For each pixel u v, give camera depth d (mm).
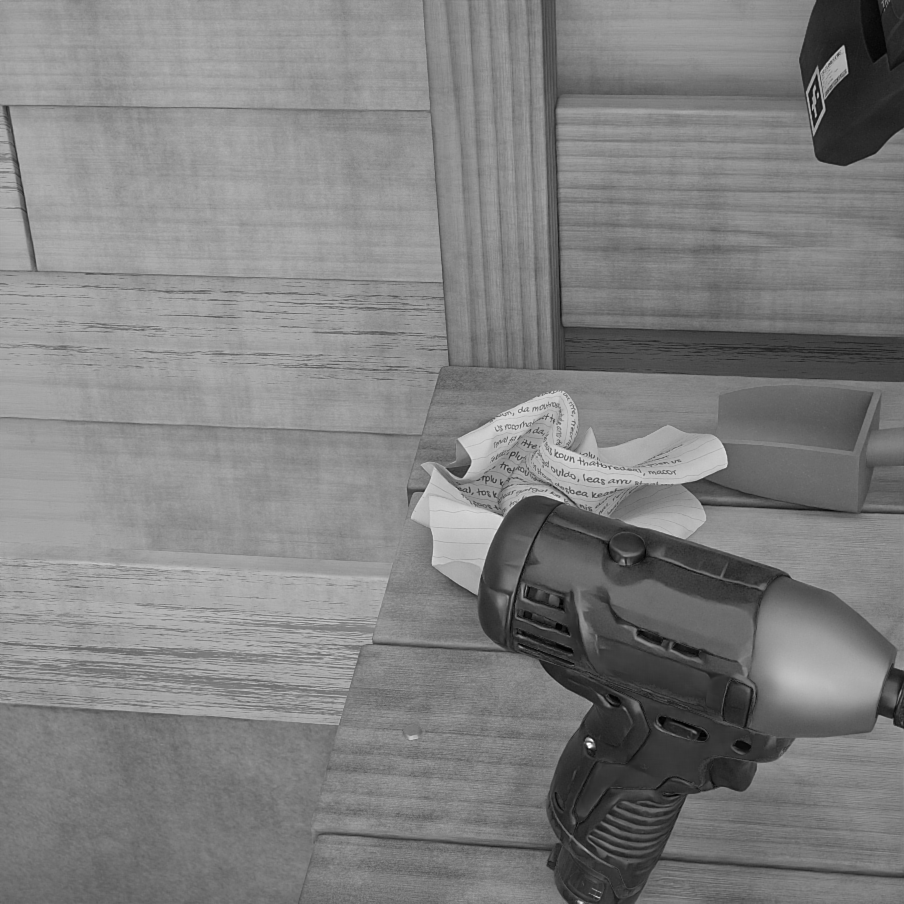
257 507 1273
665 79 1039
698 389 1013
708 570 614
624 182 1005
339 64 1065
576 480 888
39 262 1177
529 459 923
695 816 765
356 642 1306
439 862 753
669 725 636
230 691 1354
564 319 1063
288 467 1252
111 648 1347
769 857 746
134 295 1191
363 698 833
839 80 867
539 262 1002
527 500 638
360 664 851
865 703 596
